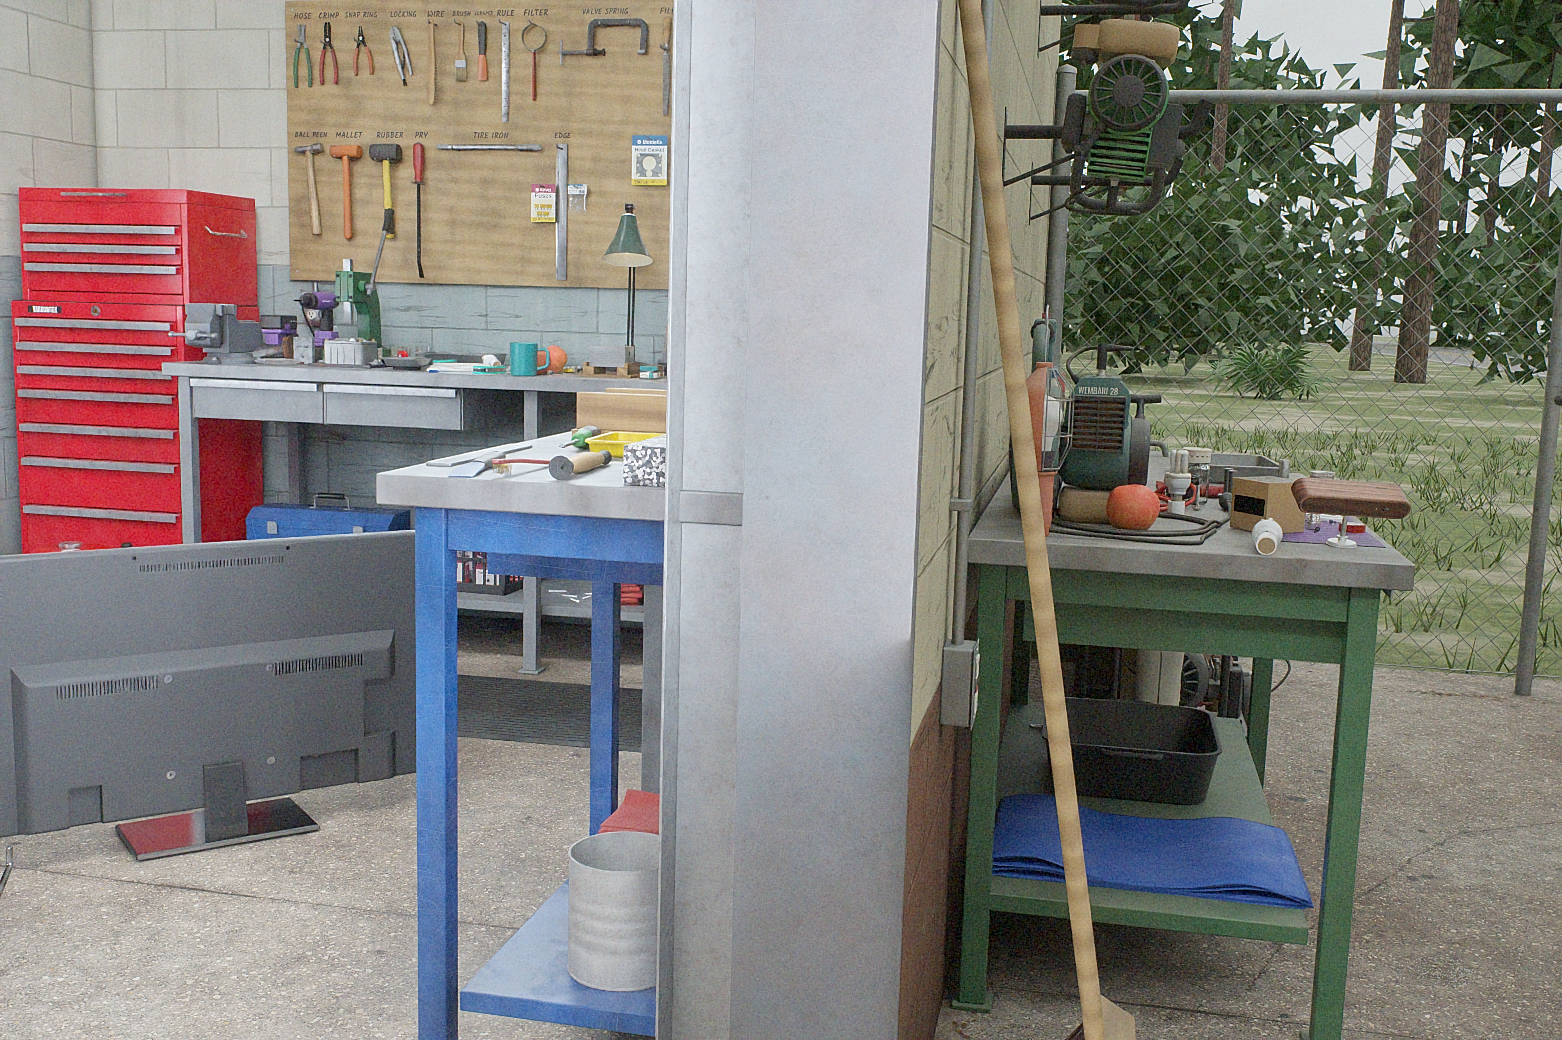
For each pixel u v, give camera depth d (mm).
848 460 1725
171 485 4960
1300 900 2389
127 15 5325
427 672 1968
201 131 5324
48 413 5024
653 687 2811
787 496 1747
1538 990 2572
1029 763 3114
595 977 2037
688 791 1891
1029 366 4132
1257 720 3462
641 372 4445
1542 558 4567
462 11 5039
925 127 1656
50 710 2895
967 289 2164
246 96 5269
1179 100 4619
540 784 3516
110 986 2439
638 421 2424
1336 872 2291
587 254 5060
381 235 5211
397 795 3410
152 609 3002
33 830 2908
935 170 1691
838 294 1702
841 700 1766
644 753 2833
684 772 1889
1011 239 3062
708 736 1875
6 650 2862
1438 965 2661
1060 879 2472
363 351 4650
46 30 5133
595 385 4349
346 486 5389
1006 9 2575
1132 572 2267
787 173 1696
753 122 1696
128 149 5395
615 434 2325
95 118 5406
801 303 1712
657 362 5077
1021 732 3343
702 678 1866
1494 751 4011
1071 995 2504
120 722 2971
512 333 5175
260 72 5245
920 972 2070
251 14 5223
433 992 2031
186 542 4754
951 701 2118
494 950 2614
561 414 5176
